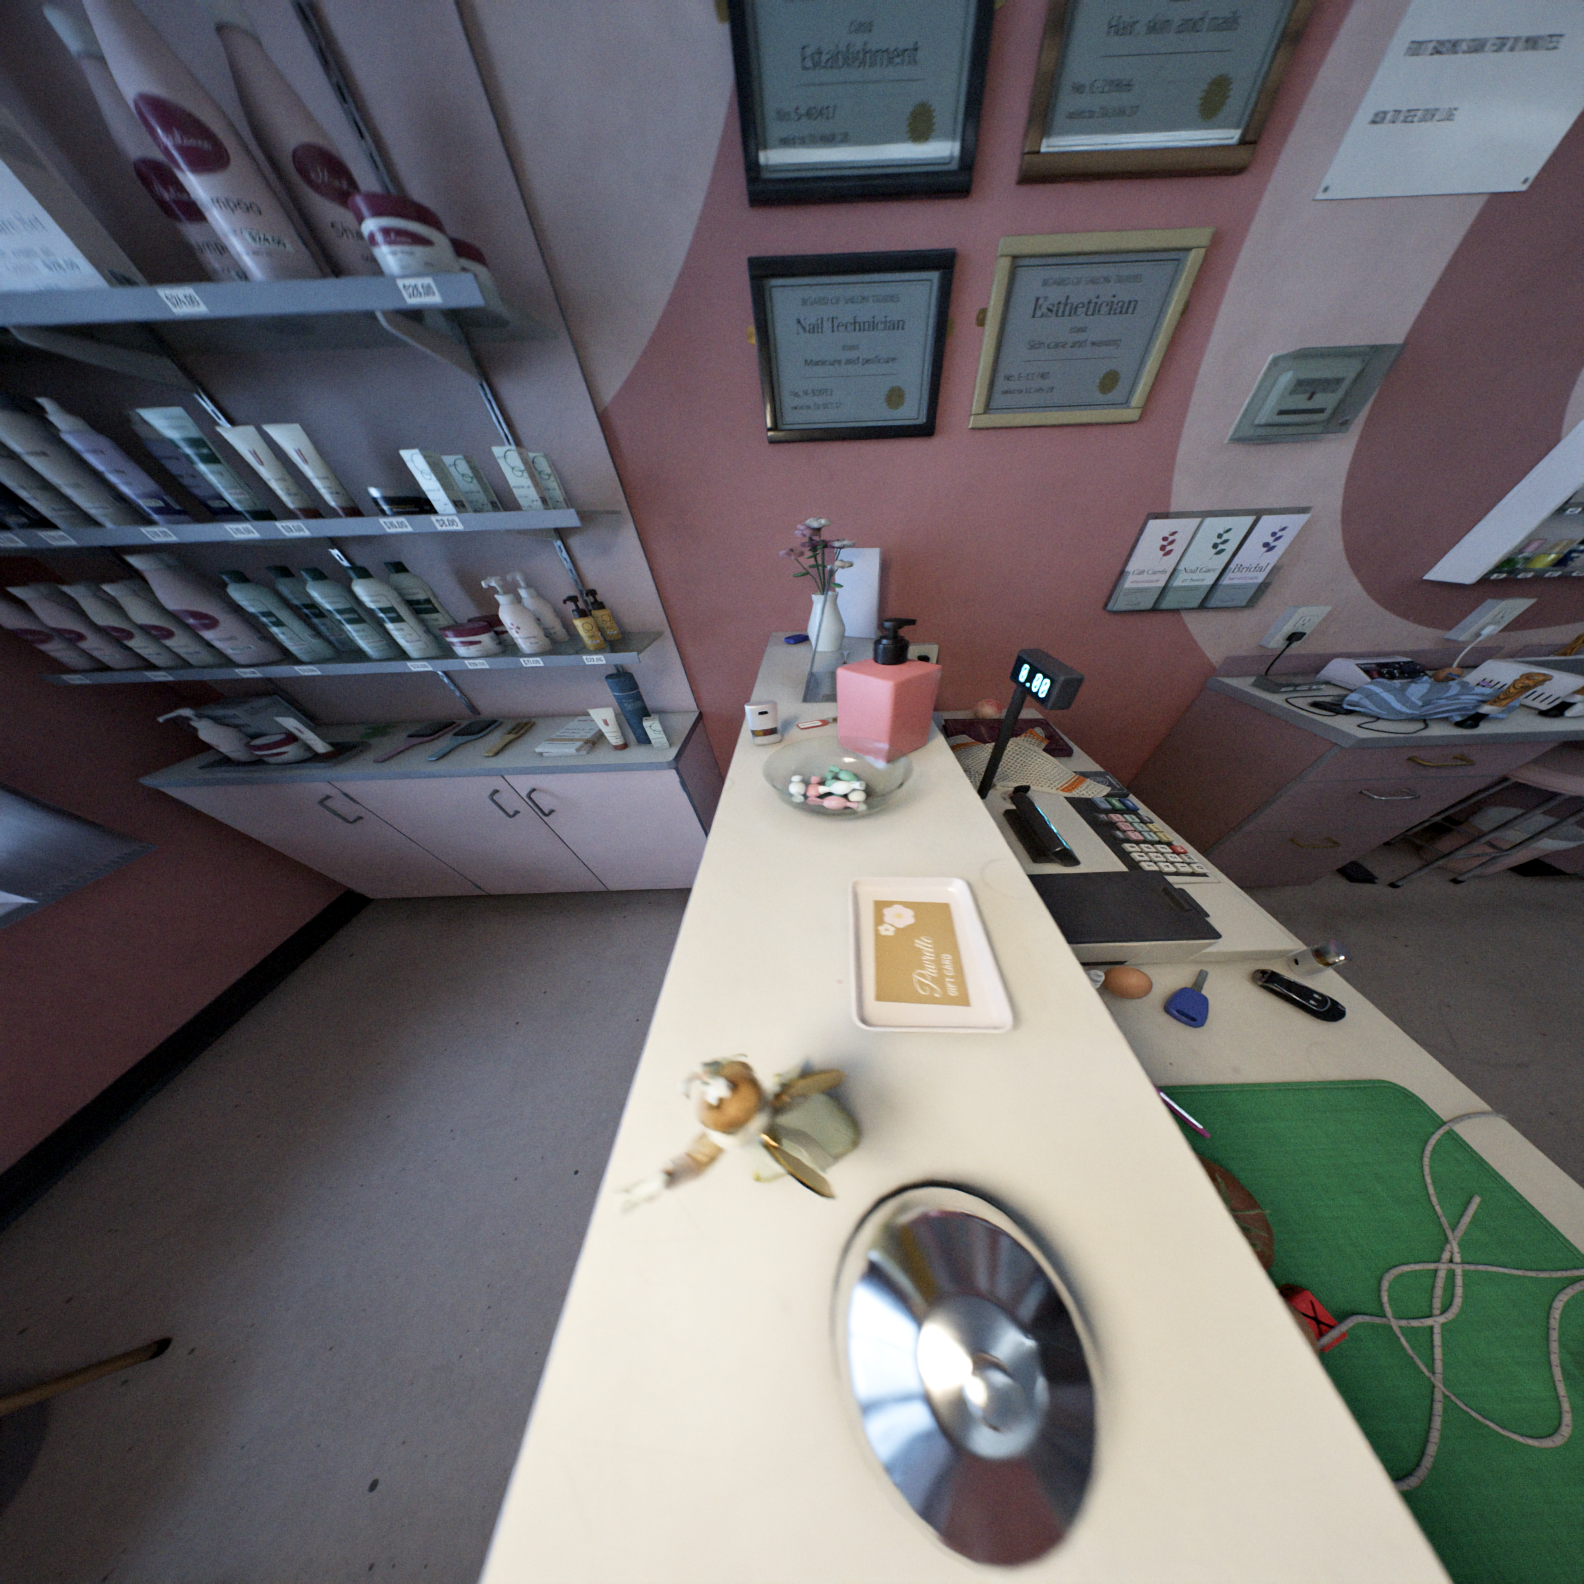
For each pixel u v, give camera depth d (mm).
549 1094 1001
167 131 408
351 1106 994
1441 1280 311
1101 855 615
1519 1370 280
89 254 472
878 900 305
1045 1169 182
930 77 492
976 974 256
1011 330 647
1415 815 1059
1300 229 585
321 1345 704
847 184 540
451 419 705
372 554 860
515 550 860
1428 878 1464
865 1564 115
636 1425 134
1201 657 1106
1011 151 533
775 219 568
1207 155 530
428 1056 1082
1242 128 521
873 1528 119
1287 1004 487
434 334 582
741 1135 122
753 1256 163
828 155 529
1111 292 620
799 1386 139
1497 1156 371
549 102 502
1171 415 733
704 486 796
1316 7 469
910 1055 221
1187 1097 413
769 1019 240
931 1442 108
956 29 471
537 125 513
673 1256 164
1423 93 509
